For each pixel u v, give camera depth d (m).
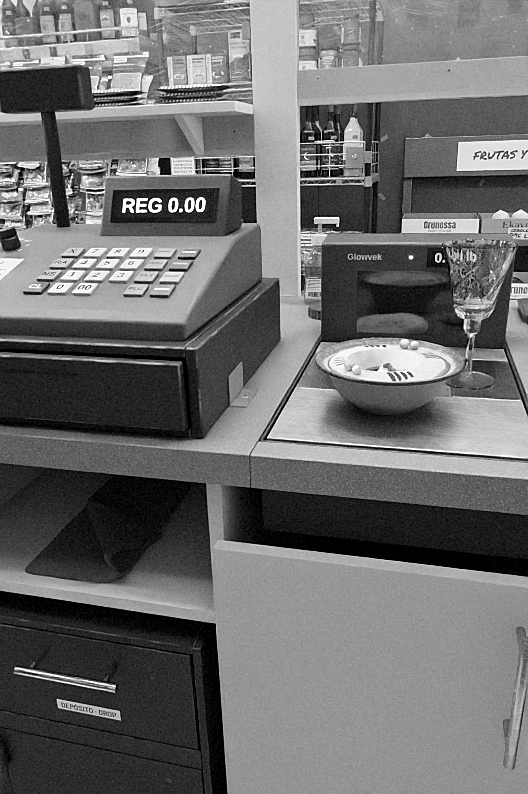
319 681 0.744
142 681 0.859
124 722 0.898
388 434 0.692
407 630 0.688
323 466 0.641
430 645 0.688
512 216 2.911
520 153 2.967
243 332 0.828
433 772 0.752
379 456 0.645
